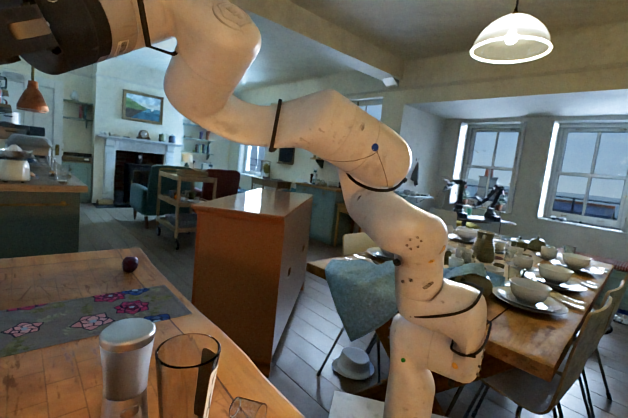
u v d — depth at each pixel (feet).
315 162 19.616
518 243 7.577
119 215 18.102
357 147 1.374
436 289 1.882
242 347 6.135
